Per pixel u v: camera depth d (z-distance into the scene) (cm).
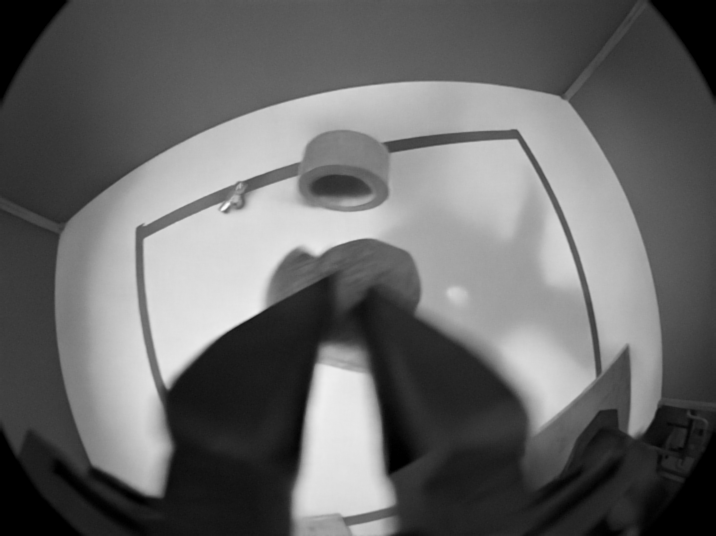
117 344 26.5
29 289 18.2
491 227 33.2
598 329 30.1
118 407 23.7
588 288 31.8
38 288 21.2
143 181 33.4
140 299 28.6
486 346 29.3
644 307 31.4
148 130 28.3
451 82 41.1
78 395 22.4
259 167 34.1
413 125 37.0
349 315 9.5
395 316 6.0
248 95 32.9
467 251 32.2
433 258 31.8
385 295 7.5
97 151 23.9
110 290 28.5
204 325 28.6
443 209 33.5
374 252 11.5
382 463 5.2
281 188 33.3
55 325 24.8
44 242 24.3
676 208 21.9
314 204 32.9
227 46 22.0
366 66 34.4
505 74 38.8
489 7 21.3
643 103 20.7
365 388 27.8
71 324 25.9
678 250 23.3
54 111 10.5
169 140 33.3
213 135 35.7
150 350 27.0
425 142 36.2
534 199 35.0
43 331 20.4
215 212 32.2
